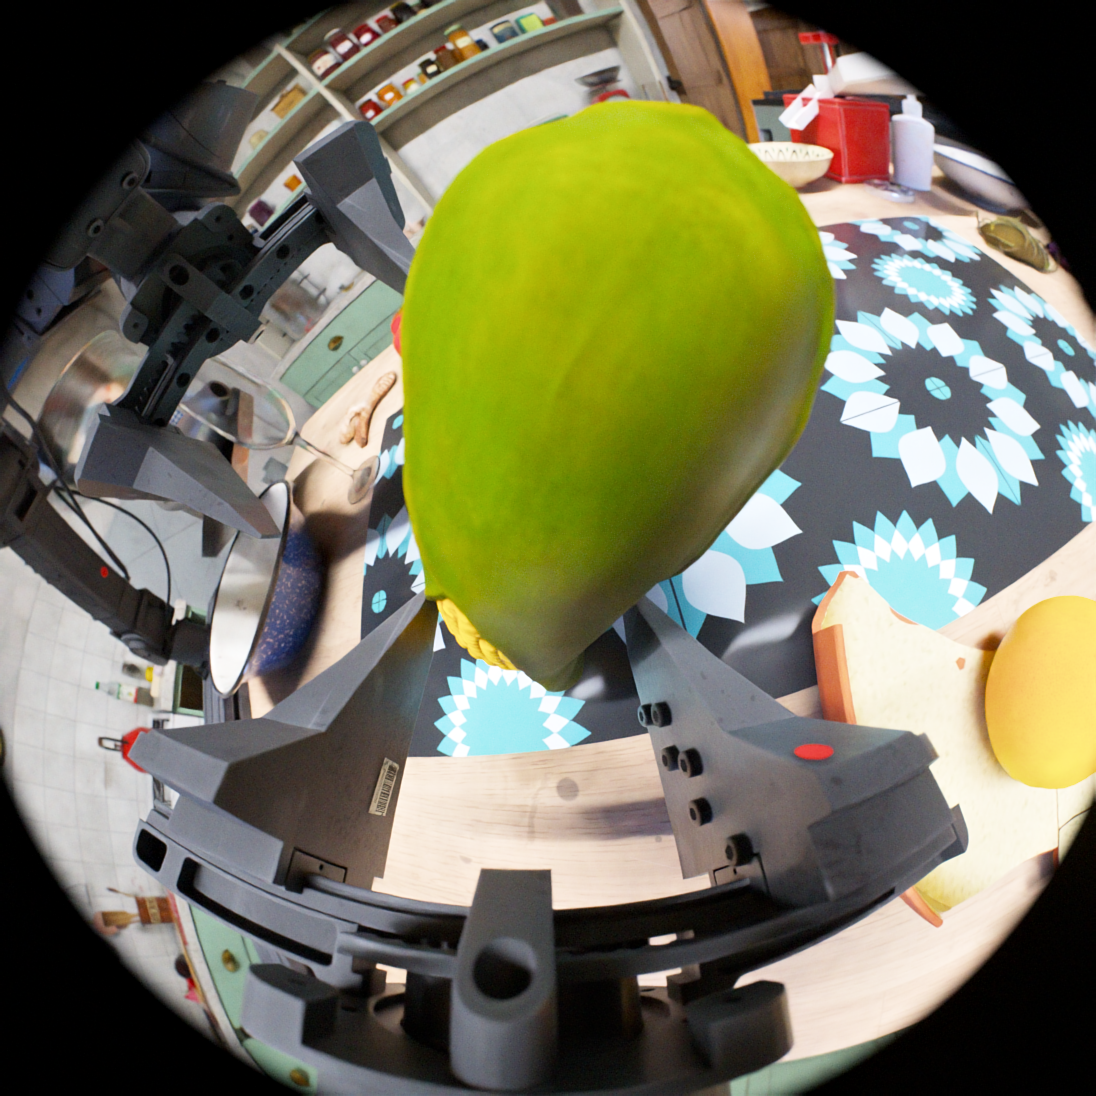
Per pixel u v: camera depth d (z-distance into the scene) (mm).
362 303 1133
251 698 322
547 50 445
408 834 170
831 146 155
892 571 111
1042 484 67
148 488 63
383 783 66
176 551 1142
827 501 135
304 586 266
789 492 145
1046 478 66
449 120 700
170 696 679
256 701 313
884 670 90
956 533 97
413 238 942
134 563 911
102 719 580
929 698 79
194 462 77
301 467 466
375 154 61
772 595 135
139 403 64
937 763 67
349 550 298
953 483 102
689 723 63
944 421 109
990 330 92
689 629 147
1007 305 80
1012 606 72
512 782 158
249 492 92
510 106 684
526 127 786
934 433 111
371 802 61
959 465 101
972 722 66
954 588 92
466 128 751
